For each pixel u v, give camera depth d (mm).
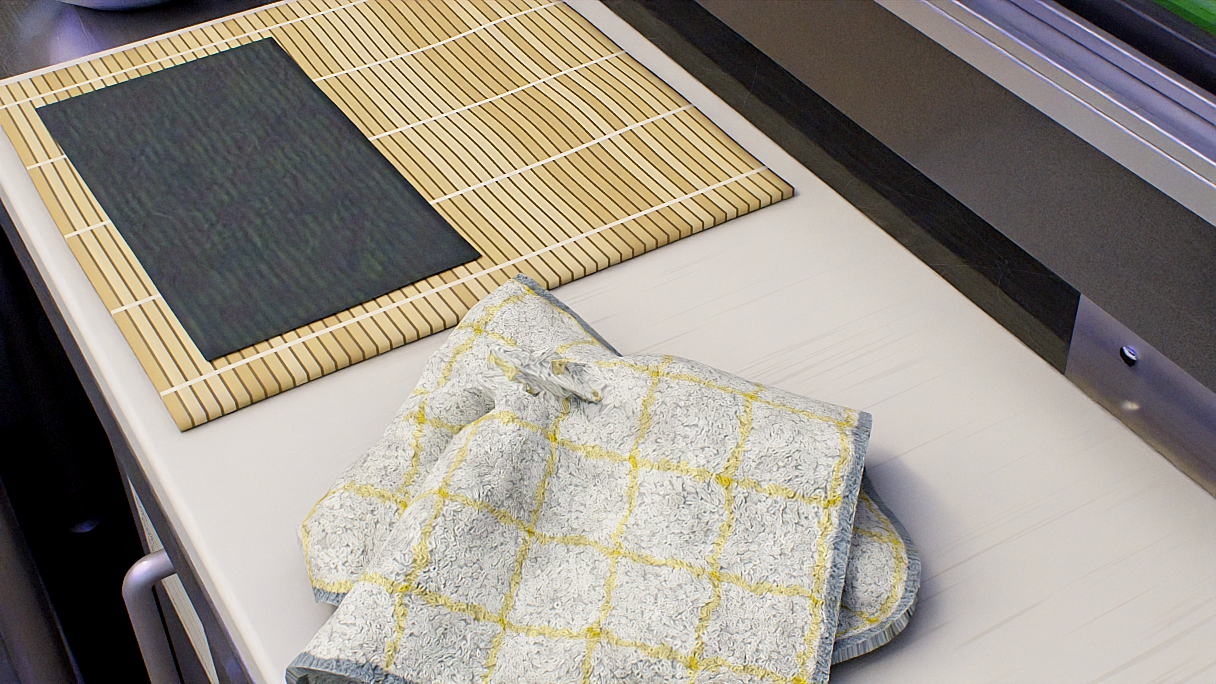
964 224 636
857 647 434
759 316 557
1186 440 519
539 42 696
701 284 572
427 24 712
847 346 544
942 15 508
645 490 447
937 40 514
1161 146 443
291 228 597
